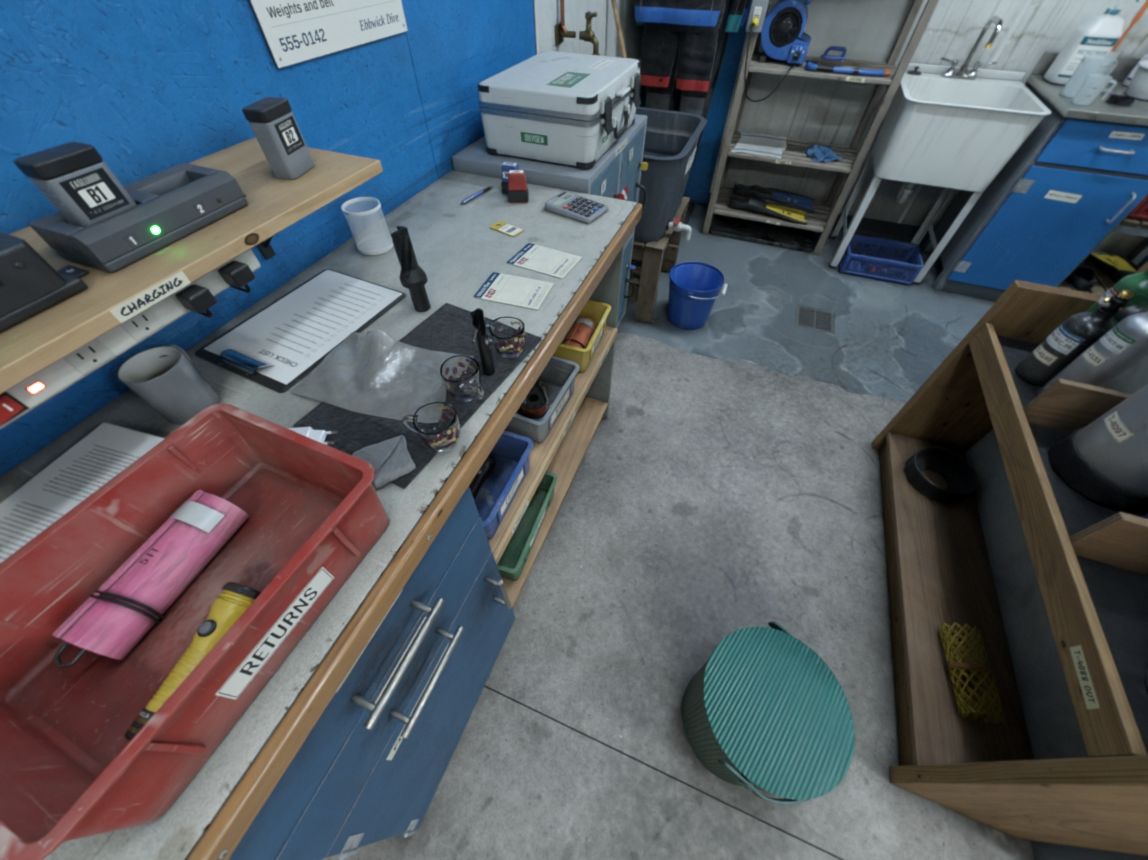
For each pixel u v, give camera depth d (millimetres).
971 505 1499
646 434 1843
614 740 1169
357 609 507
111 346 483
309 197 635
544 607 1389
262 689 453
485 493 1080
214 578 523
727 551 1512
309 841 560
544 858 1024
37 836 307
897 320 2352
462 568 780
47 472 602
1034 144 2005
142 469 498
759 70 2254
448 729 979
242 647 403
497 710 1211
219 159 727
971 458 1601
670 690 1244
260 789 412
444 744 984
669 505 1626
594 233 1081
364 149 1026
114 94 617
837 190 2820
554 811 1077
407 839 1044
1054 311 1218
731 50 2558
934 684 1154
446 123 1257
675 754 1151
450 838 1045
